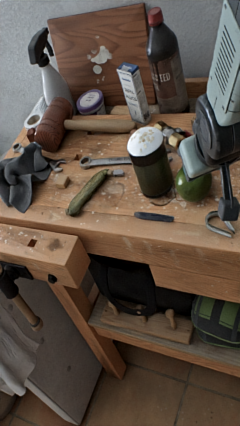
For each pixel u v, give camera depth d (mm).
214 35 1014
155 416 1514
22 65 1353
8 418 1725
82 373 1577
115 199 935
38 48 1106
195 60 1079
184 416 1478
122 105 1201
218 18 981
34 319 1092
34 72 1351
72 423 1613
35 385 1387
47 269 933
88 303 1344
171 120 1016
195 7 984
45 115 1098
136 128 1036
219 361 1131
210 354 1146
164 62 965
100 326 1325
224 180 582
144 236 845
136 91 975
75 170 1044
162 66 972
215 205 823
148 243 852
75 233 951
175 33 1053
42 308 1398
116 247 917
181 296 1155
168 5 1009
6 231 1010
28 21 1218
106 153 1037
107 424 1561
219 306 1075
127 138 1039
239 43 348
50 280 945
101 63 1161
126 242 885
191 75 1116
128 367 1657
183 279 898
